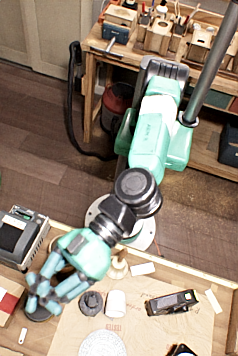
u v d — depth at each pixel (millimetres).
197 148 2286
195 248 2022
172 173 2355
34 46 2587
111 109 2205
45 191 2119
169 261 1051
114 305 886
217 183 2357
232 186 2359
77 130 2478
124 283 988
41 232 966
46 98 2641
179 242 2032
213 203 2246
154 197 492
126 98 2174
